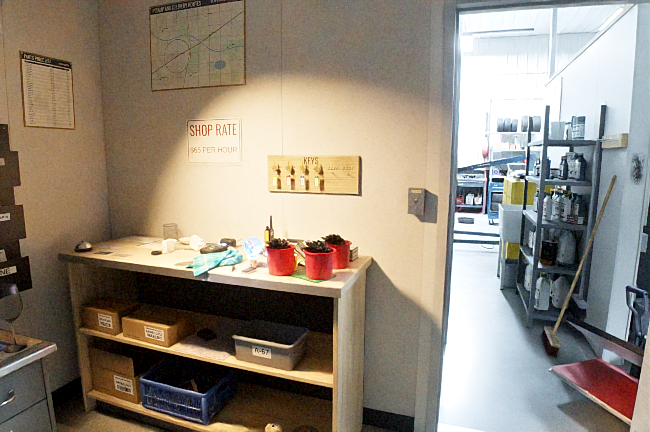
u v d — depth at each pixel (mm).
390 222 1879
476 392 2350
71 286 1999
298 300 2065
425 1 1689
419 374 1930
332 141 1917
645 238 2474
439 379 1948
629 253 2505
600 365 2372
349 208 1936
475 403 2242
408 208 1798
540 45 9210
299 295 2059
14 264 1855
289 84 1949
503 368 2618
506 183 5205
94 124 2319
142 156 2313
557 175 3530
